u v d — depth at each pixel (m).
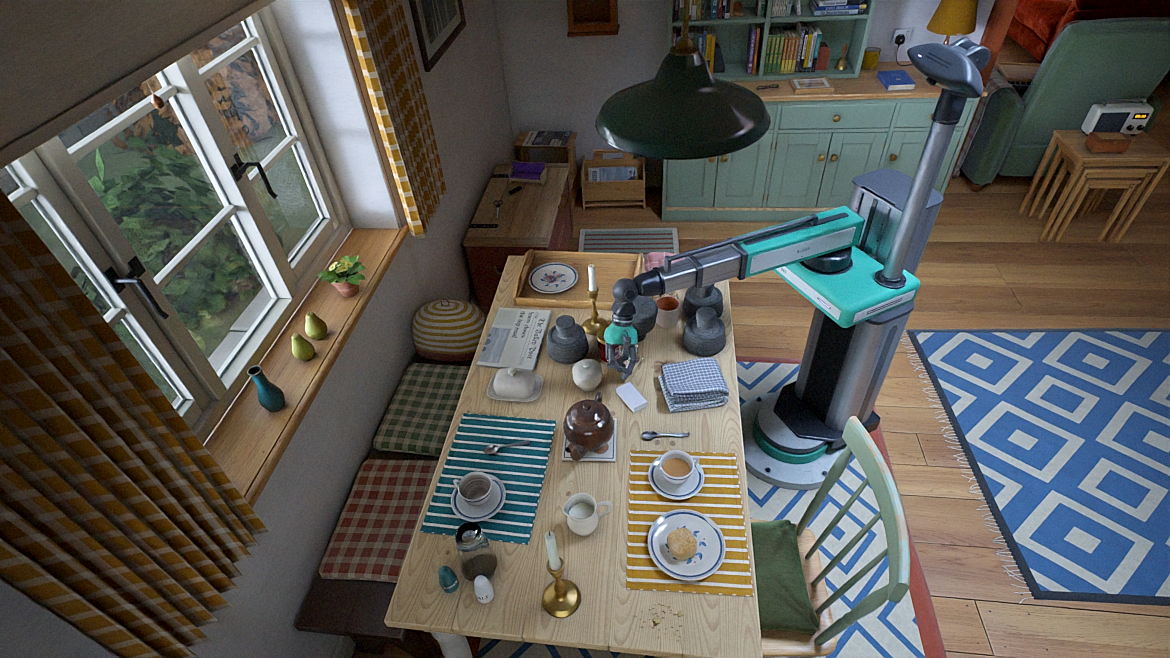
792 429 2.480
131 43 1.333
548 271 2.356
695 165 3.665
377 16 1.936
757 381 2.885
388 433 2.196
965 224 3.672
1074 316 3.045
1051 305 3.114
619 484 1.659
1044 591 2.096
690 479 1.641
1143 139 3.227
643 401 1.839
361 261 2.282
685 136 1.144
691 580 1.434
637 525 1.564
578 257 2.411
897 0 3.330
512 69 3.854
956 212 3.769
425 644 1.988
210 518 1.283
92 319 1.002
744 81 3.484
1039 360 2.848
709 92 1.187
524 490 1.665
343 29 1.956
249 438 1.694
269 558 1.669
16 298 0.880
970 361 2.875
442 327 2.405
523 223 3.166
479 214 3.264
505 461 1.740
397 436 2.185
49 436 0.924
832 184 3.626
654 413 1.829
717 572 1.459
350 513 1.965
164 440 1.157
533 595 1.455
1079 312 3.063
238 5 1.659
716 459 1.691
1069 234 3.526
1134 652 1.946
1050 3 5.048
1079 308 3.083
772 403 2.603
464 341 2.430
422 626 1.425
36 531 0.909
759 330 3.143
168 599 1.210
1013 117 3.541
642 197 4.010
